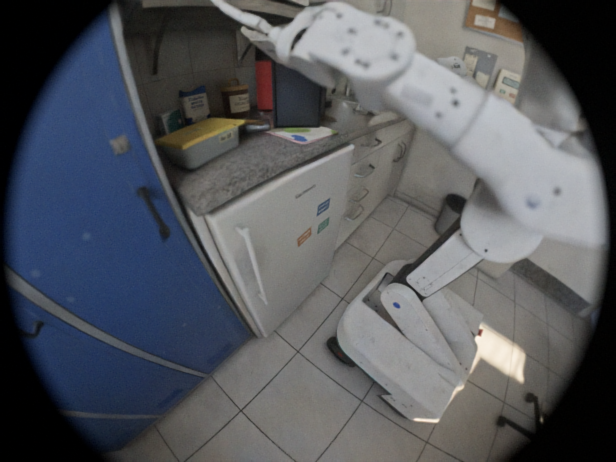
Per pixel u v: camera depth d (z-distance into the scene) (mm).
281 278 710
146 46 393
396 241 1492
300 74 457
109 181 213
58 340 198
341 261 1344
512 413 572
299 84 478
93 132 165
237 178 355
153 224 307
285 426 673
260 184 439
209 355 682
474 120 133
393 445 595
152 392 482
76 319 227
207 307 543
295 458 572
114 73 147
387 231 1567
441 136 174
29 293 146
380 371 575
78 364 241
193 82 598
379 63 143
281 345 947
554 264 960
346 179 726
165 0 191
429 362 563
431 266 481
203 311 536
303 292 1004
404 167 1703
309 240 737
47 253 163
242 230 399
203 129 387
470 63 856
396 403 614
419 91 152
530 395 584
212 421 653
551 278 1010
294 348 939
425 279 515
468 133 144
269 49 264
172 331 461
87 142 164
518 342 857
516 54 623
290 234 604
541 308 1001
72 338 224
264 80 653
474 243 317
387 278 865
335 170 624
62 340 206
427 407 463
